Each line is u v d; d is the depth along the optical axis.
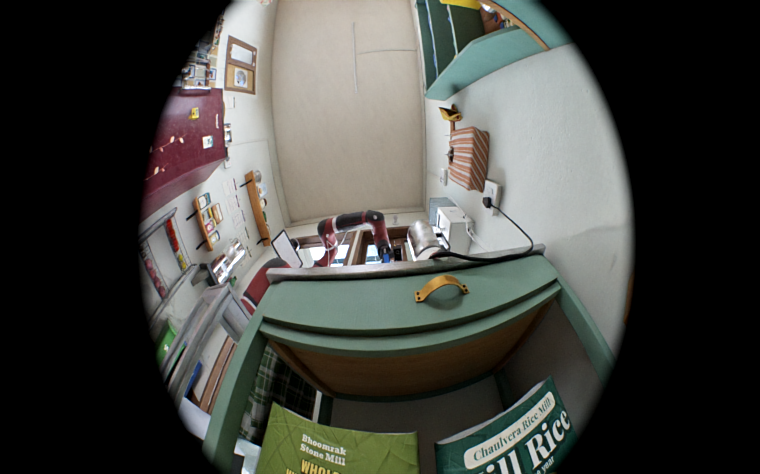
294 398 0.287
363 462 0.091
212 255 0.708
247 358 0.149
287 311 0.232
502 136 0.433
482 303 0.215
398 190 2.133
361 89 1.476
